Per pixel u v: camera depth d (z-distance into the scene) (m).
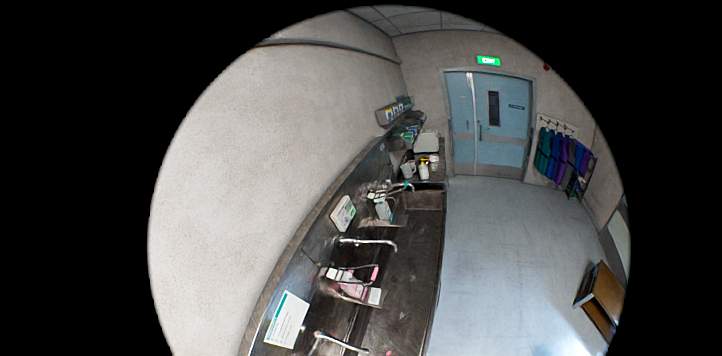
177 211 0.173
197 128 0.152
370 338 1.037
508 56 0.796
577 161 1.243
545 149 1.530
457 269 1.912
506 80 1.223
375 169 1.098
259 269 0.474
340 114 0.760
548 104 1.092
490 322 1.429
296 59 0.340
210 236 0.292
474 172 2.914
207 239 0.282
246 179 0.386
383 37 0.937
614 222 0.830
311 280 0.636
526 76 0.928
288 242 0.599
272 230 0.521
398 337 1.002
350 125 0.871
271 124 0.408
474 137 2.337
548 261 1.550
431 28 0.796
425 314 1.055
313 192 0.702
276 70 0.297
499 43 0.661
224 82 0.143
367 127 1.063
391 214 1.128
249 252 0.434
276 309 0.465
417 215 1.641
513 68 0.939
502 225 2.099
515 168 2.462
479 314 1.520
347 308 0.899
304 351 0.571
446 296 1.752
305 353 0.575
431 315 0.845
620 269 0.665
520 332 1.239
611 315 0.464
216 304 0.301
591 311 0.805
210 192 0.271
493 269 1.770
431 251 1.348
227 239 0.351
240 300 0.391
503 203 2.343
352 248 0.922
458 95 1.802
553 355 0.904
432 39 1.008
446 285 1.831
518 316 1.348
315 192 0.714
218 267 0.321
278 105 0.398
